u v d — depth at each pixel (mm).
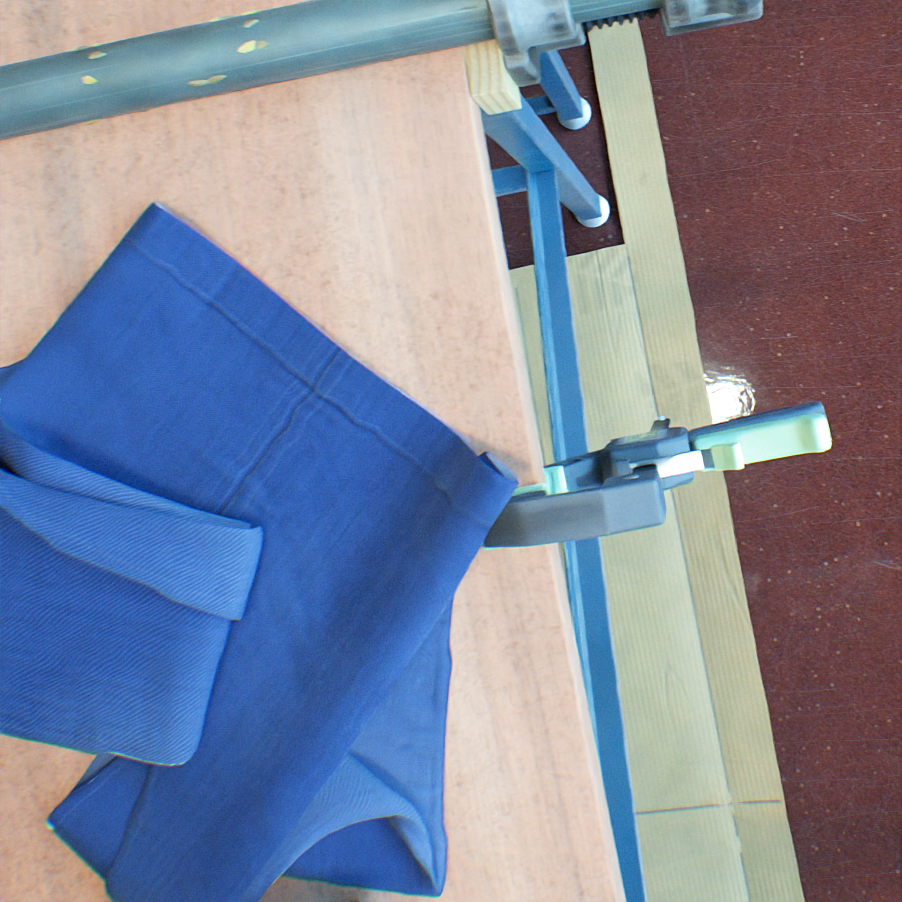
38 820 498
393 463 513
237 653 497
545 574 511
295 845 472
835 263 1594
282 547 507
